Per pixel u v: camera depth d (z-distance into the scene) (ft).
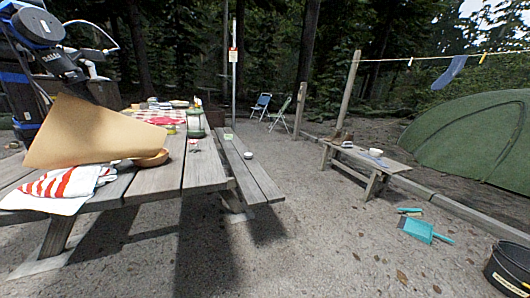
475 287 3.314
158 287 2.883
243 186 3.528
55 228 3.034
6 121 9.208
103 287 2.819
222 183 1.859
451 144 8.686
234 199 4.404
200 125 3.091
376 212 5.220
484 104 9.007
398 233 4.480
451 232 4.658
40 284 2.787
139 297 2.731
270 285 3.052
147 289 2.843
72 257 3.231
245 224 4.345
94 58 1.479
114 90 11.455
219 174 2.003
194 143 2.484
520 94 8.446
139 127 1.857
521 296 3.051
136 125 1.842
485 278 3.492
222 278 3.097
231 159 4.748
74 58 1.417
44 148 1.409
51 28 1.177
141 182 1.725
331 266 3.479
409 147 10.831
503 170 7.120
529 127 7.171
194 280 3.029
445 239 4.227
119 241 3.620
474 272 3.610
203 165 2.186
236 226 4.260
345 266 3.503
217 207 4.855
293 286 3.067
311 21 22.403
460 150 8.223
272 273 3.252
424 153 9.315
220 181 1.862
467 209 5.188
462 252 4.072
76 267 3.072
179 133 3.407
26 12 1.081
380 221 4.856
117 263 3.195
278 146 10.371
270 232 4.156
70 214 1.307
